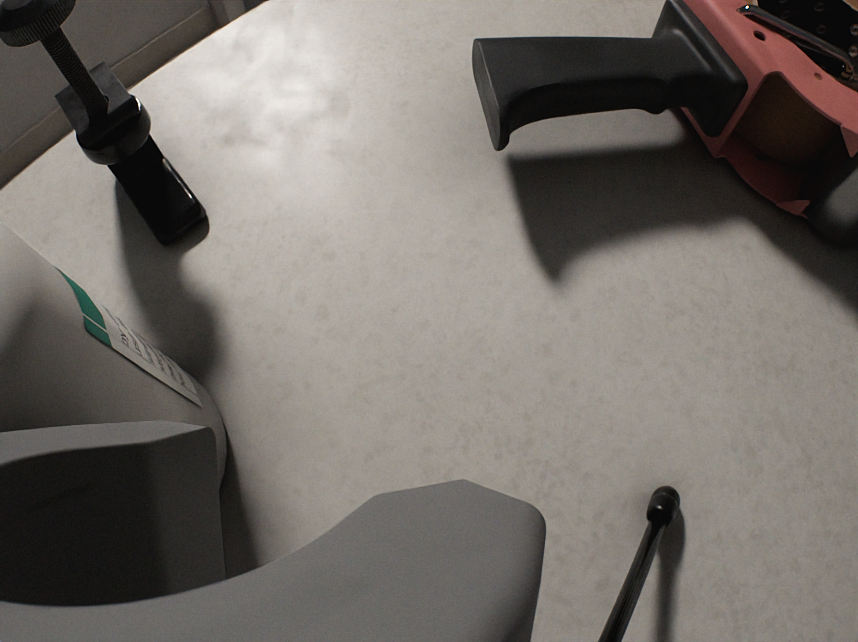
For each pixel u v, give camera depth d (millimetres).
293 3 299
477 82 236
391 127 264
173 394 170
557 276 236
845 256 239
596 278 236
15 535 71
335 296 234
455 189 251
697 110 238
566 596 193
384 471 210
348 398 220
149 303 235
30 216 253
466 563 64
